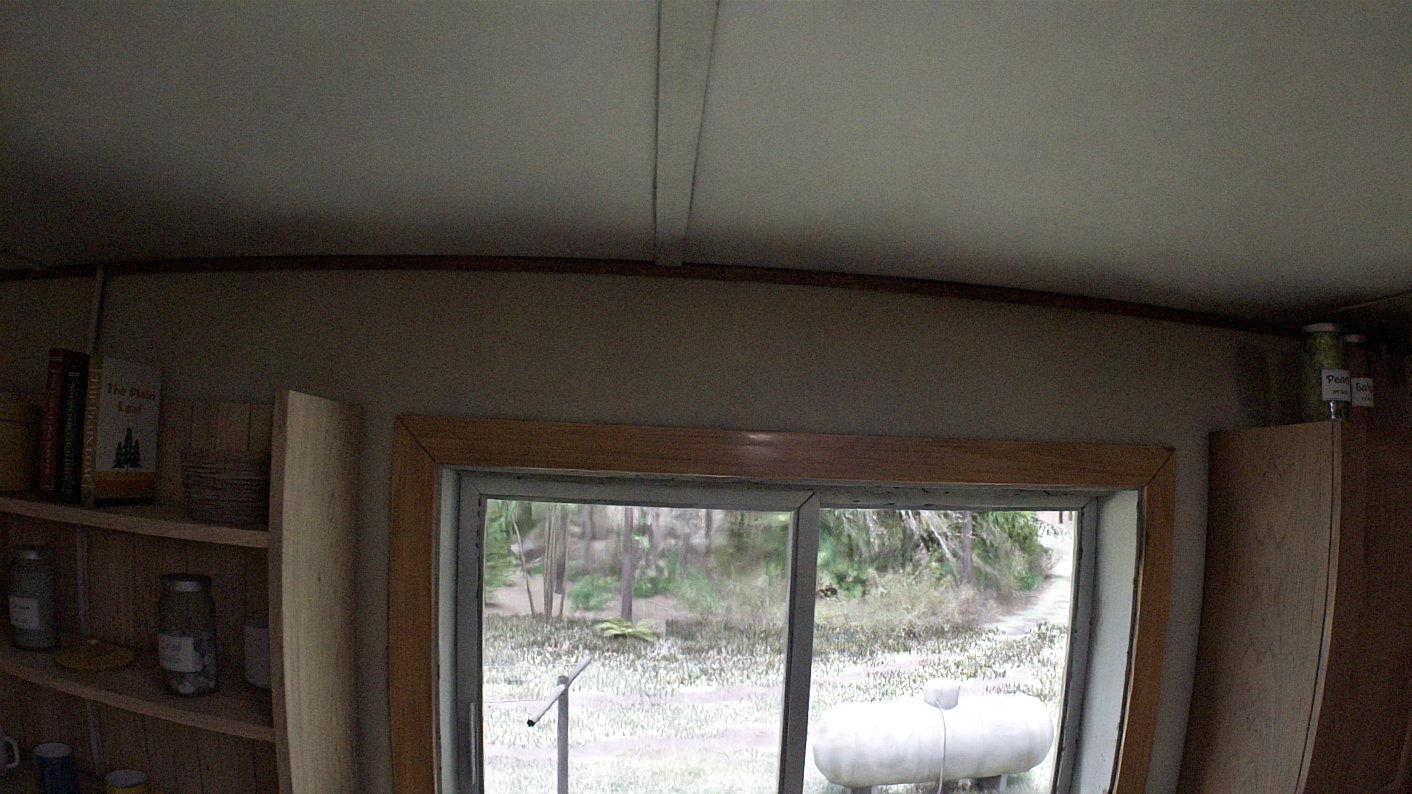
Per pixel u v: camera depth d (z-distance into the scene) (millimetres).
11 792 812
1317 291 950
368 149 702
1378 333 1142
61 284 1075
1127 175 671
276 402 845
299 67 525
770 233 969
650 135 683
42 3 353
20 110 497
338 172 759
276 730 815
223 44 472
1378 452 854
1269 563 990
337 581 1004
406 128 658
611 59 542
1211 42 416
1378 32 332
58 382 869
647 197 851
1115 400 1173
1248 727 974
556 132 678
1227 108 500
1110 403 1172
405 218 927
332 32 479
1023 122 596
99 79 483
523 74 565
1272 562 983
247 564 1055
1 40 378
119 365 919
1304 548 911
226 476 876
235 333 1093
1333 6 328
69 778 869
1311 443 913
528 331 1122
